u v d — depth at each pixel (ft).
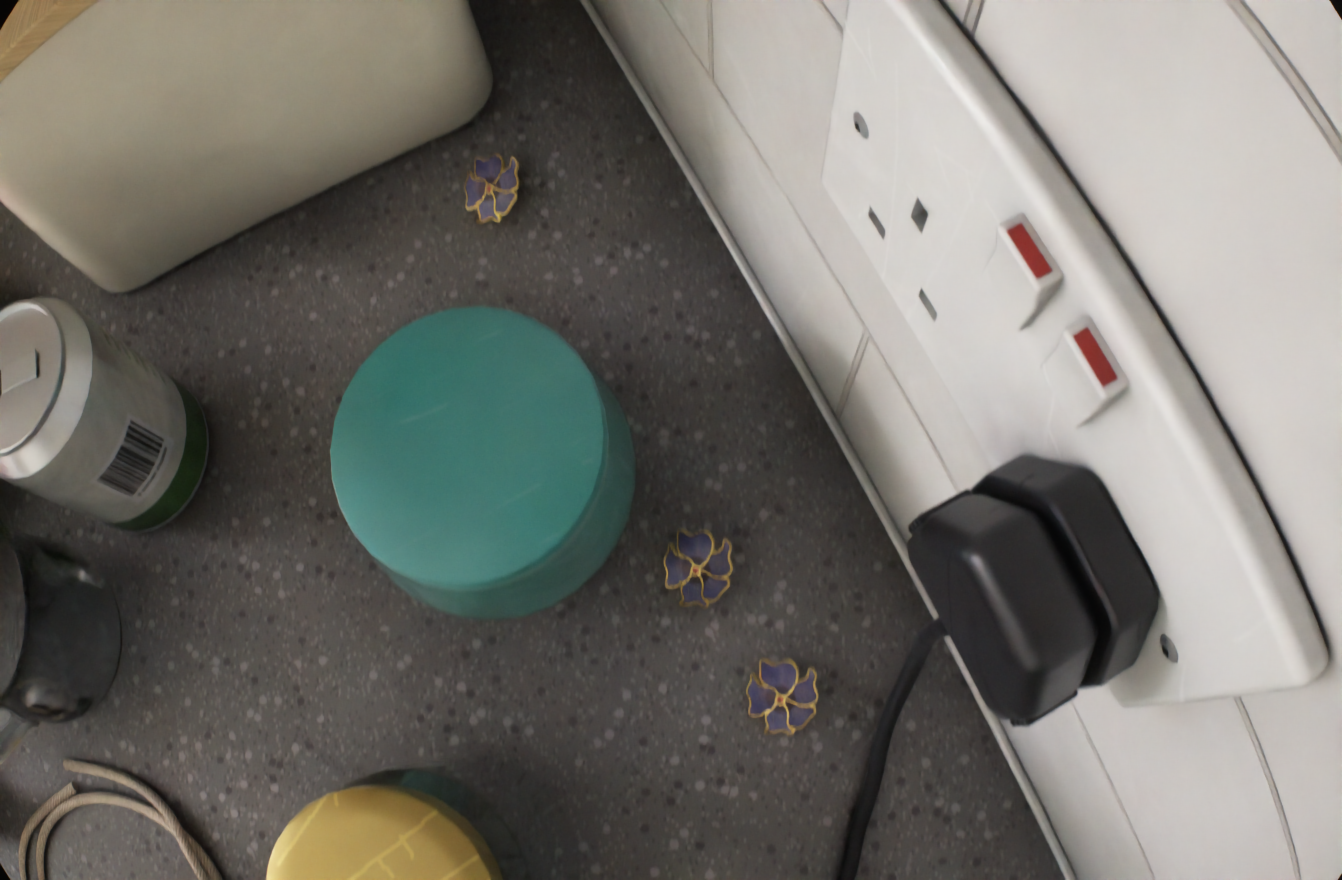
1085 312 0.502
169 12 0.926
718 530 1.233
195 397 1.313
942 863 1.116
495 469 0.995
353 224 1.367
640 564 1.226
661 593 1.216
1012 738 1.124
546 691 1.192
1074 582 0.560
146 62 0.974
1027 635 0.553
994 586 0.563
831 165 0.762
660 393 1.281
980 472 0.853
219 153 1.186
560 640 1.207
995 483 0.640
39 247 1.400
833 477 1.243
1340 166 0.298
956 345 0.696
